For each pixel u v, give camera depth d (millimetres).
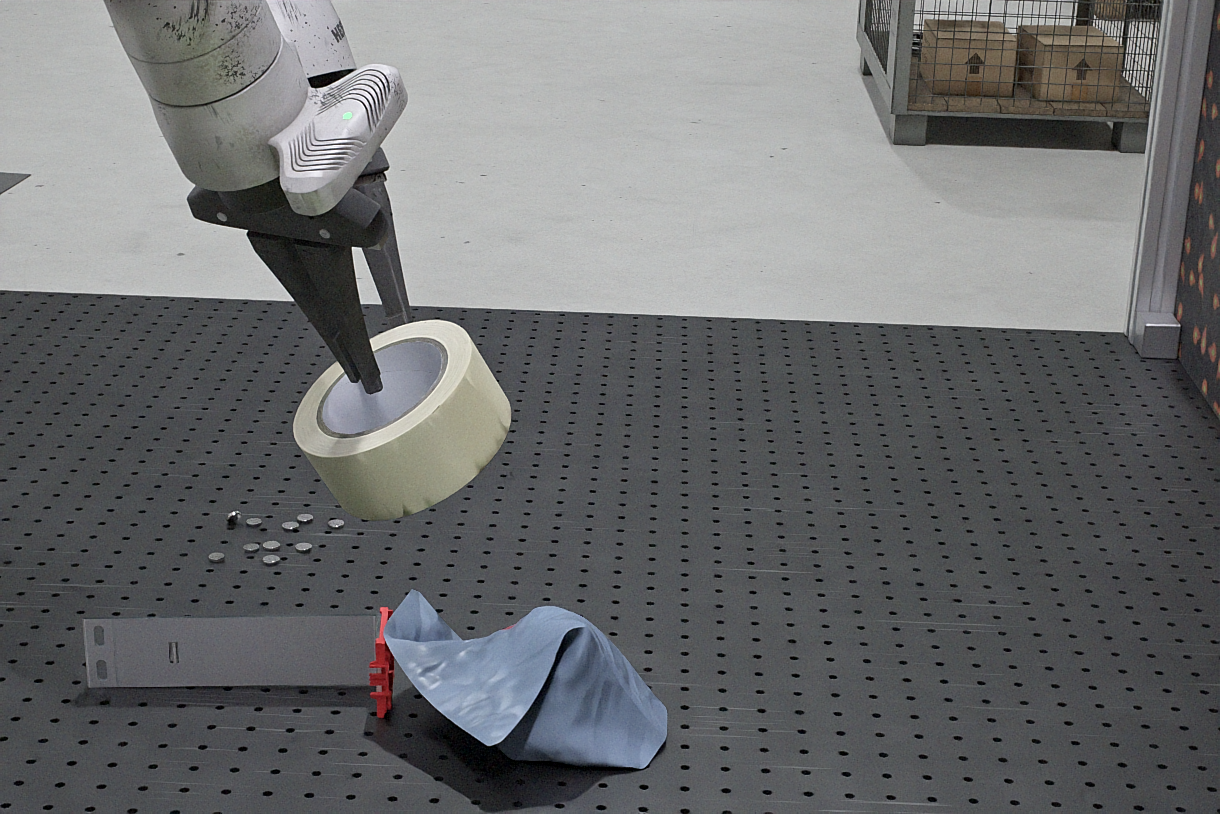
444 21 8104
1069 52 6343
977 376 1977
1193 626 1488
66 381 1891
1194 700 1384
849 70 7435
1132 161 6263
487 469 1724
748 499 1681
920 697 1377
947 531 1633
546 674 1246
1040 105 6338
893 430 1837
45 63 7136
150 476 1689
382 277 1225
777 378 1955
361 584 1513
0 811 1214
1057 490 1718
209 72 947
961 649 1444
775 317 4741
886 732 1332
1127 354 2051
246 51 951
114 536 1578
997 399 1919
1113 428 1857
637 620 1471
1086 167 6175
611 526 1623
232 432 1785
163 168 5842
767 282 4993
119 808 1220
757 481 1717
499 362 1976
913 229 5476
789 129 6529
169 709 1332
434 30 7921
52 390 1868
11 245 5095
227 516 1600
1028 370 1998
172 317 2071
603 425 1827
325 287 1079
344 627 1351
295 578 1519
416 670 1292
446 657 1304
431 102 6741
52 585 1496
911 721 1346
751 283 4981
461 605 1485
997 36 6434
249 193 1012
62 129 6242
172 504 1638
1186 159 2010
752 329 2090
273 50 968
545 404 1872
